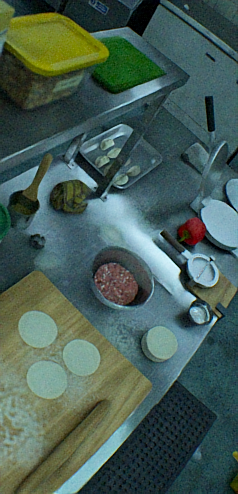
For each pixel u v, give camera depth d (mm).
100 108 667
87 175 1231
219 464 1479
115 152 1317
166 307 1010
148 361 884
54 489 582
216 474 1436
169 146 1497
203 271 1095
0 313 811
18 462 602
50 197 1093
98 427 705
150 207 1240
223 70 2695
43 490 575
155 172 1363
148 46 912
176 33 2821
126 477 1338
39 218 1058
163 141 1503
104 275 957
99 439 687
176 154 1480
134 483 1320
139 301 950
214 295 1084
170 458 1447
